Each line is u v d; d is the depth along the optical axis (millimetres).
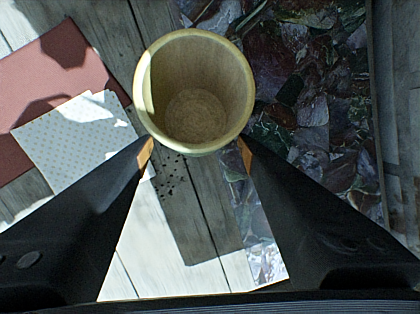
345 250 54
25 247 54
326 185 358
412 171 342
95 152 308
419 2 271
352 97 327
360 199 370
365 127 340
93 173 91
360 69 318
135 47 285
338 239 57
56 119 290
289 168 98
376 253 54
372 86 327
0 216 322
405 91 315
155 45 121
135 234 349
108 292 369
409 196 362
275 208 85
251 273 388
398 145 350
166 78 162
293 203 73
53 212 66
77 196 75
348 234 59
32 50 273
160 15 279
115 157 108
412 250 395
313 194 77
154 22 280
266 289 825
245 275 388
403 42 299
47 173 304
